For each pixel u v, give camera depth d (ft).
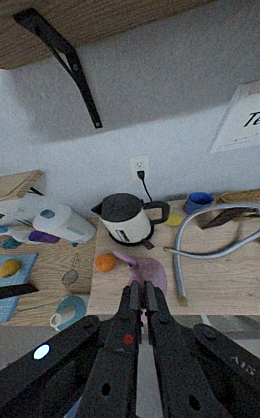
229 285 0.970
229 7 0.536
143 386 0.802
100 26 0.469
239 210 0.927
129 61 0.663
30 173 1.274
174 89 0.776
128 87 0.758
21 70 0.675
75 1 0.315
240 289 0.941
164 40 0.607
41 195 1.752
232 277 1.001
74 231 1.570
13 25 0.341
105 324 0.198
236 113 0.874
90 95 0.777
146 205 0.938
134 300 0.243
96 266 1.158
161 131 1.013
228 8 0.538
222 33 0.596
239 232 1.243
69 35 0.474
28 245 2.135
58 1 0.301
